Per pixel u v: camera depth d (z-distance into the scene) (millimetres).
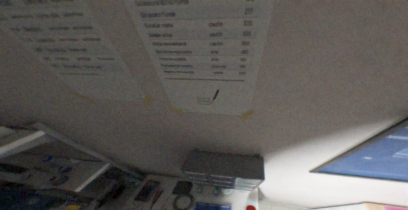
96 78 283
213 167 461
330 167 489
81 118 439
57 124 502
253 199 810
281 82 235
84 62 253
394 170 443
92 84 300
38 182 598
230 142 443
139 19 183
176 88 277
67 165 650
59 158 719
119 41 212
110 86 298
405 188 583
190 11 168
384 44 171
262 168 457
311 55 193
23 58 265
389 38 165
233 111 313
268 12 160
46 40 226
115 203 875
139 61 237
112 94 319
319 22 161
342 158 407
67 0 176
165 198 816
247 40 187
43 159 669
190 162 480
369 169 461
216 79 247
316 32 170
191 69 236
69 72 279
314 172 532
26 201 885
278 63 208
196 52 210
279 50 193
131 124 429
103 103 355
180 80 259
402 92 221
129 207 772
